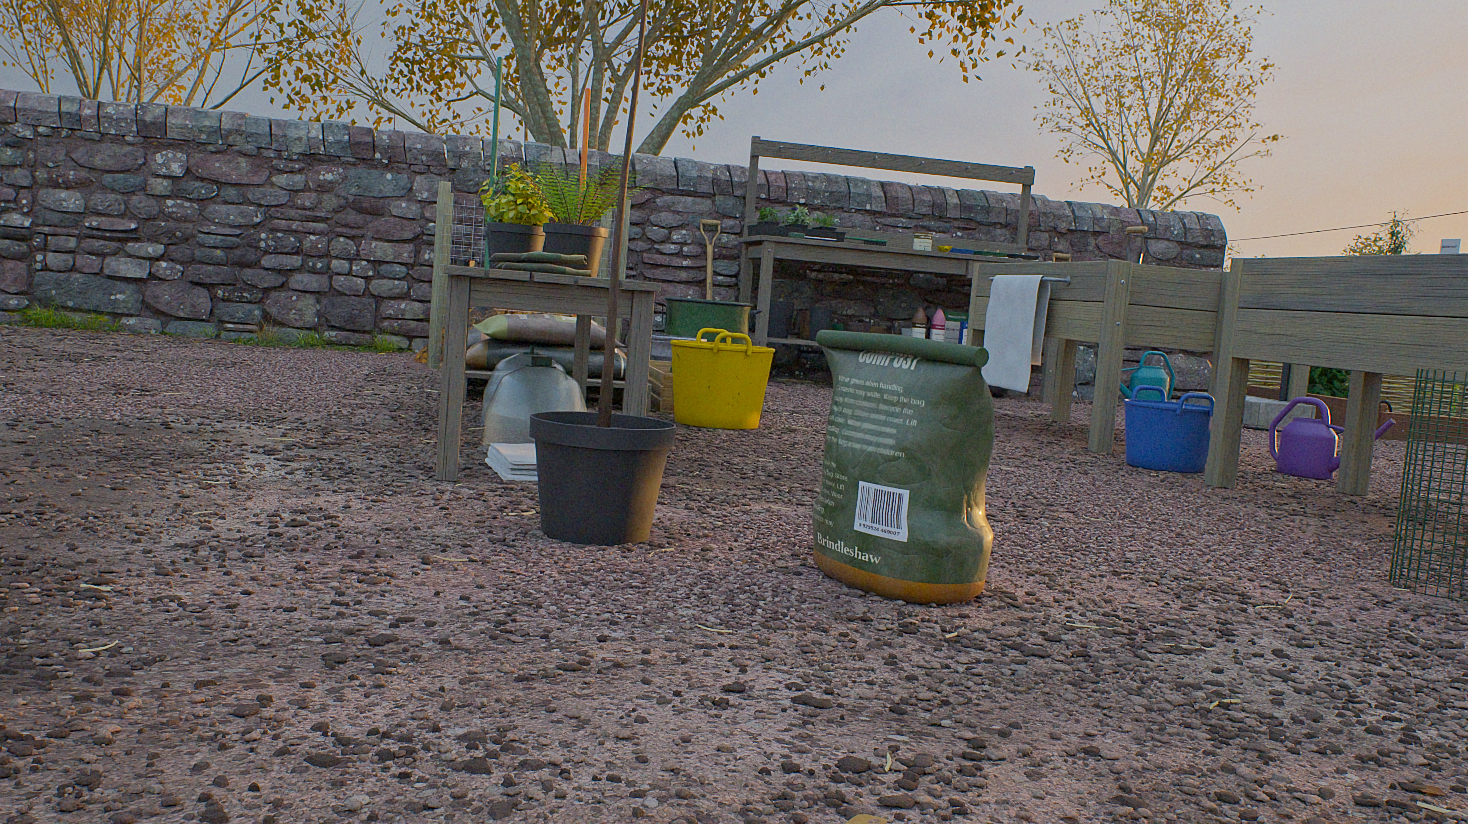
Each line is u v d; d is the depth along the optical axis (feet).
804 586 7.183
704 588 7.002
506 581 6.733
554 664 5.394
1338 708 5.682
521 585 6.726
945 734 4.923
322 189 24.489
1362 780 4.781
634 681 5.254
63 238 23.614
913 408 7.025
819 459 13.166
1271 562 9.295
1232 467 13.692
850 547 7.250
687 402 15.444
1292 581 8.627
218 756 4.114
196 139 23.918
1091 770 4.655
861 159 26.065
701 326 20.977
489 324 16.881
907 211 26.804
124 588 6.030
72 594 5.809
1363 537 10.843
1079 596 7.626
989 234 27.237
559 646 5.664
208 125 23.912
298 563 6.748
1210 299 16.676
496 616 6.072
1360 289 11.647
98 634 5.277
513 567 7.130
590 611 6.314
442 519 8.326
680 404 15.551
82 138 23.604
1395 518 12.380
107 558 6.585
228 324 24.343
